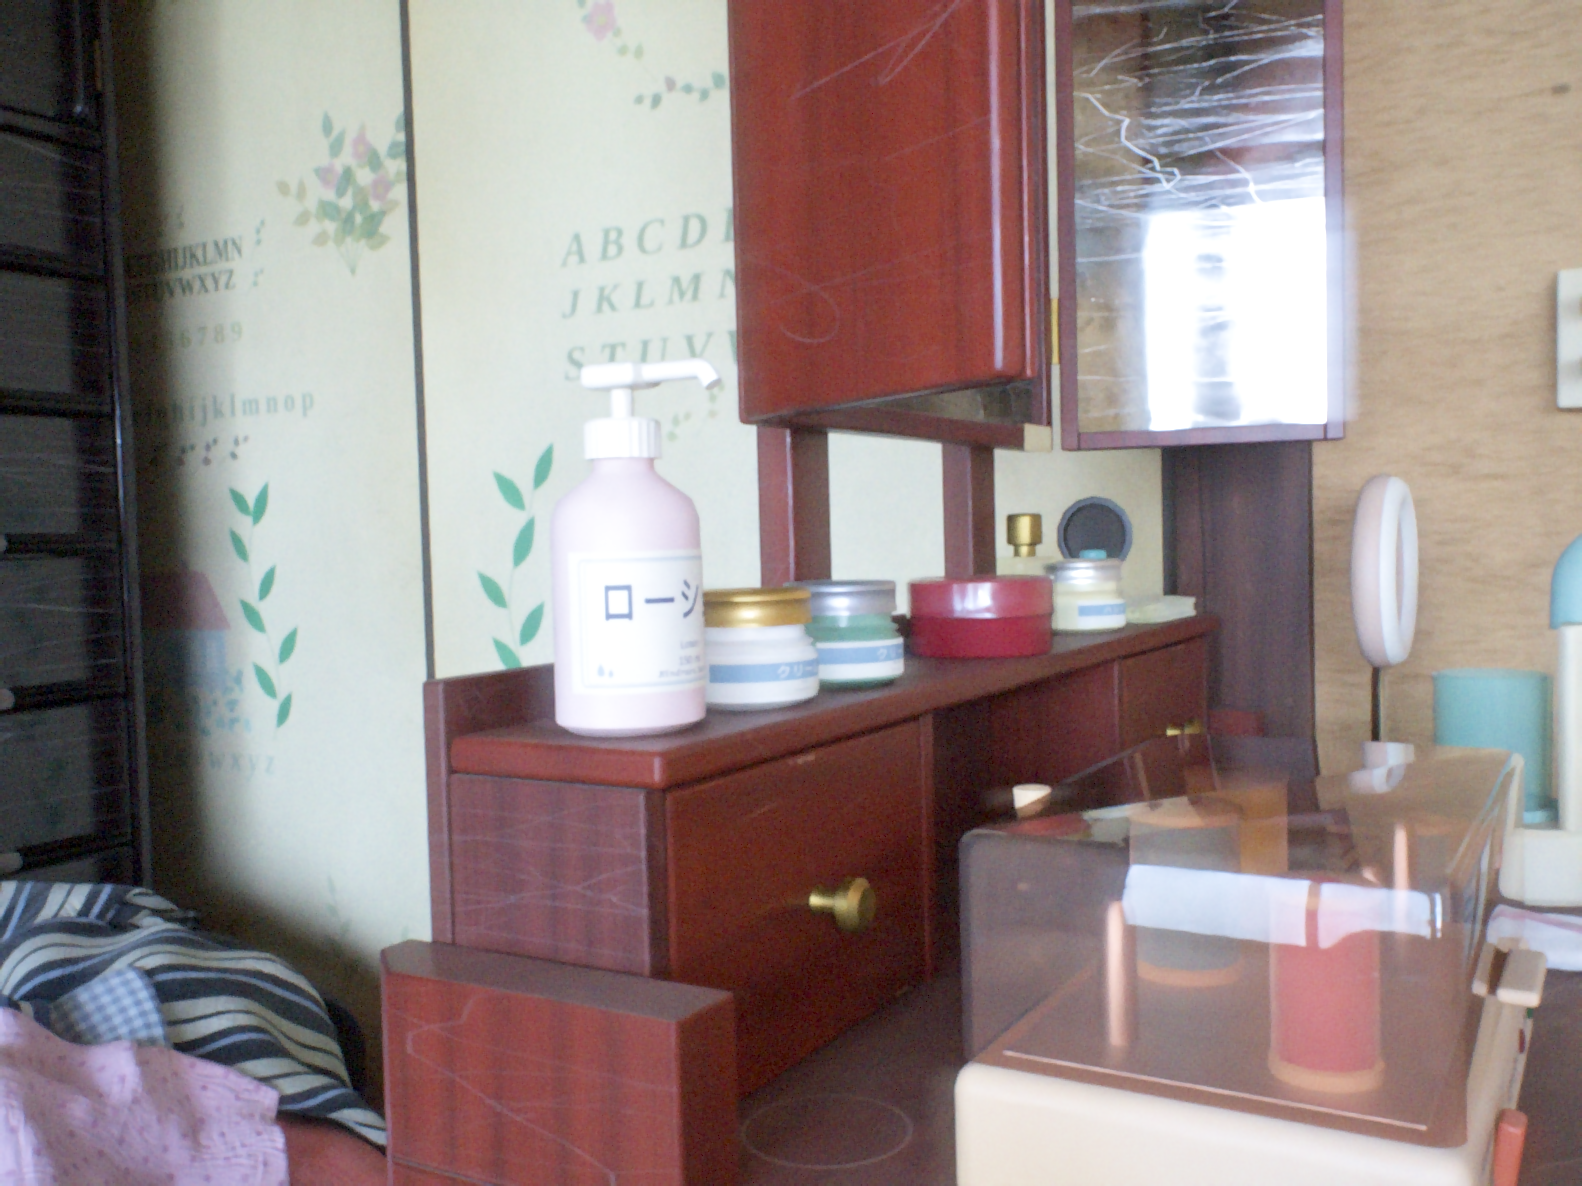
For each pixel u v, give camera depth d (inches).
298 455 68.87
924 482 50.51
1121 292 36.98
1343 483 42.99
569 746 18.99
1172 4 36.27
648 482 19.62
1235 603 44.33
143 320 74.24
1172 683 39.36
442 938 20.23
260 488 70.37
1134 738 36.36
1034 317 18.99
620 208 56.66
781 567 27.65
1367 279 42.36
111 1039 49.65
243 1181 47.51
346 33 65.72
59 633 61.46
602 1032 17.15
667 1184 16.77
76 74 61.91
